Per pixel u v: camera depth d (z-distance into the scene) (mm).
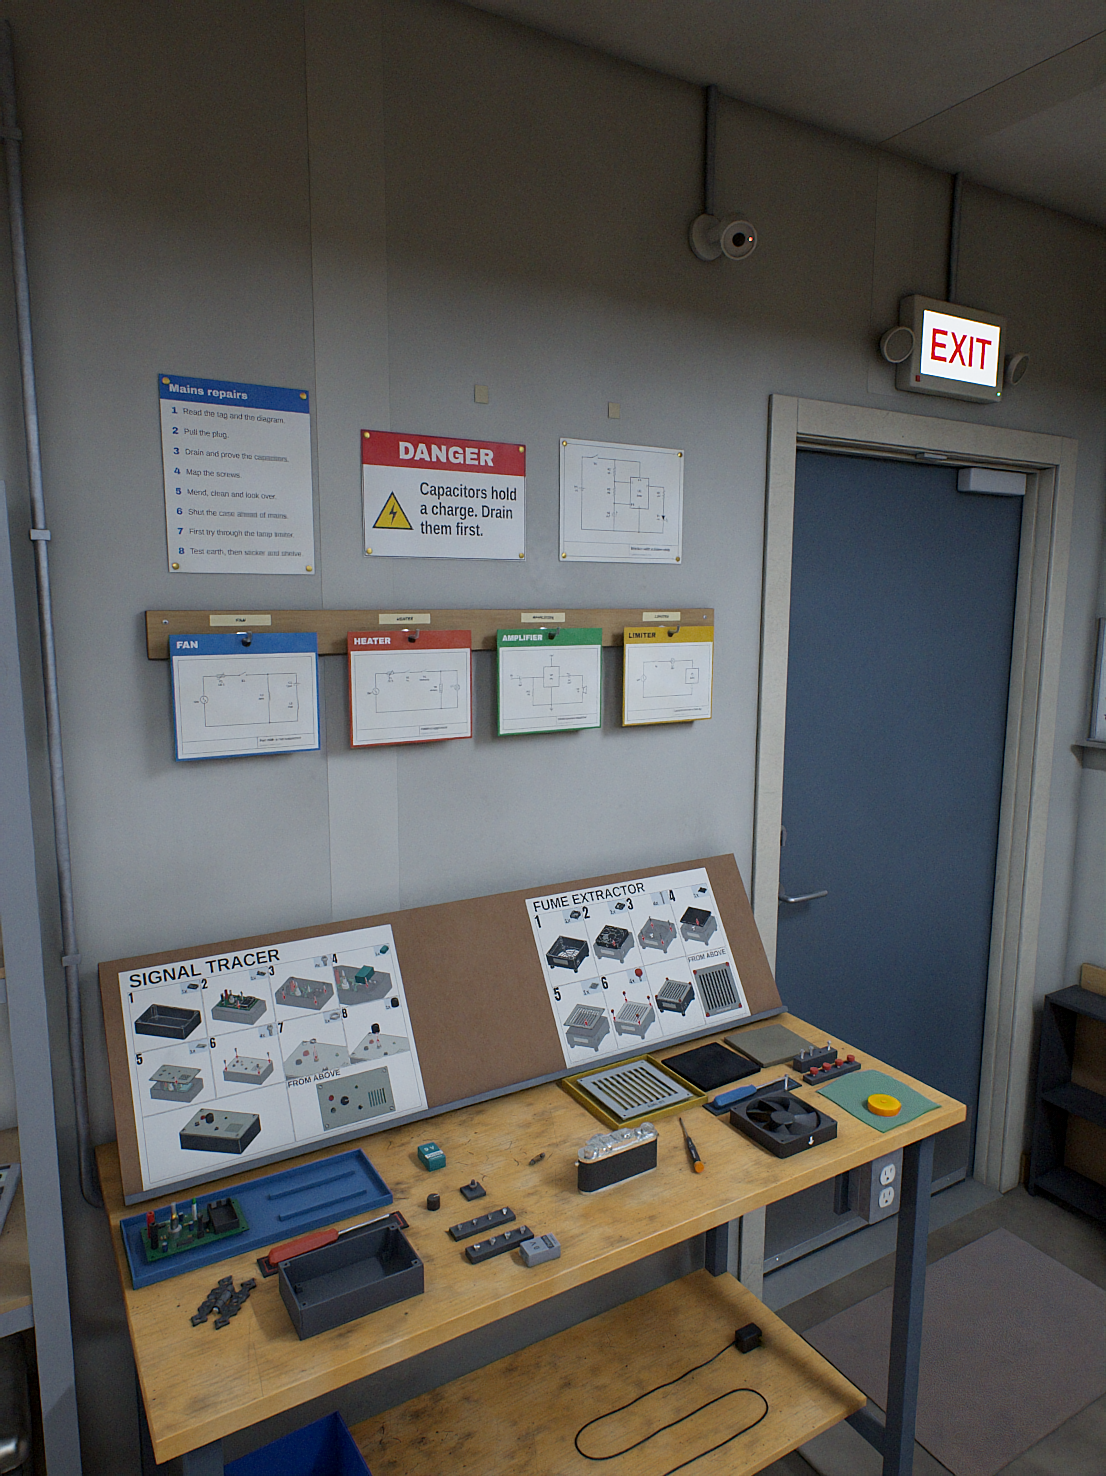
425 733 1595
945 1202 2686
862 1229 2564
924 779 2463
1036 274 2315
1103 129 1918
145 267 1338
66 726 1361
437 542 1610
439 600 1628
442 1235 1249
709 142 1770
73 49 1262
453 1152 1435
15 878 995
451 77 1524
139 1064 1363
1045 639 2506
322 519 1509
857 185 1988
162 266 1349
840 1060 1678
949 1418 1979
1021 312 2305
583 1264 1197
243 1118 1396
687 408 1840
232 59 1360
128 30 1291
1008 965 2661
